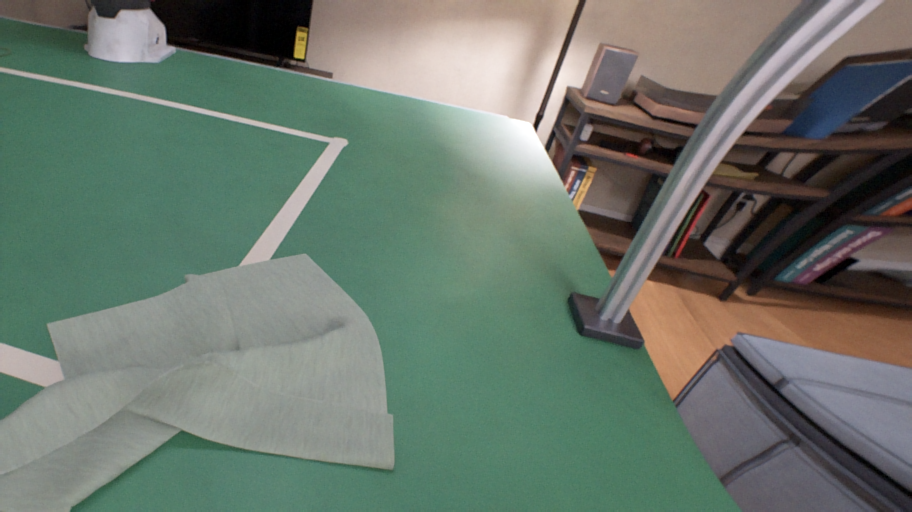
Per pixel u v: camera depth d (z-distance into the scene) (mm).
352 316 430
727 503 325
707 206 2418
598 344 452
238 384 330
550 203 729
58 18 2729
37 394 301
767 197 2344
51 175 570
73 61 1007
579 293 524
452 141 918
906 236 2361
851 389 1067
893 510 932
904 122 2064
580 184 2137
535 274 544
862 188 2091
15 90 807
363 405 347
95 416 297
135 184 582
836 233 2099
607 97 1995
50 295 397
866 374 1122
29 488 261
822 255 2149
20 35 1147
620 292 448
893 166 2058
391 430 331
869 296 2199
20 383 320
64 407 298
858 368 1139
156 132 732
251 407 328
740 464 1117
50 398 299
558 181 819
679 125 1903
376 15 2349
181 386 316
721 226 2452
